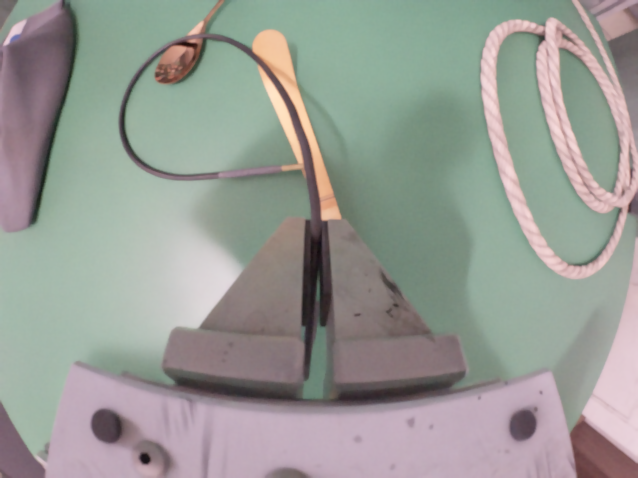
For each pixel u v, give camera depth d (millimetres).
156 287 144
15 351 138
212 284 147
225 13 127
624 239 174
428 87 142
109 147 132
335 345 52
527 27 130
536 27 129
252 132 139
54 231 134
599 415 443
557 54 122
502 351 167
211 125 137
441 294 157
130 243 140
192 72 132
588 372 192
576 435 1210
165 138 135
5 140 86
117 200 137
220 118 137
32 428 150
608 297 179
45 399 147
